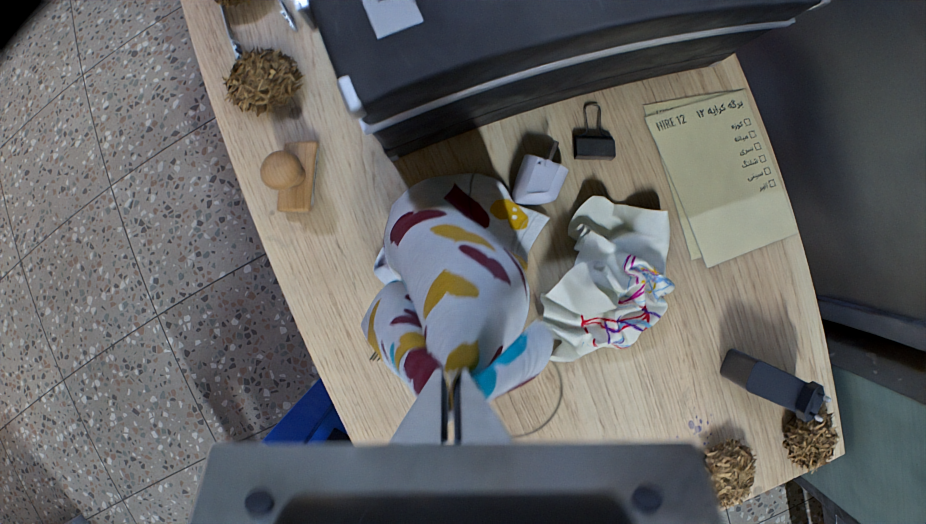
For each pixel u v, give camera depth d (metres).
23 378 0.938
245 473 0.111
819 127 0.456
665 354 0.525
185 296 0.951
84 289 0.907
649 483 0.120
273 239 0.451
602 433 0.544
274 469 0.113
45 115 0.755
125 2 0.704
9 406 0.950
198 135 0.851
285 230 0.450
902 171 0.376
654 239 0.471
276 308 0.985
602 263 0.462
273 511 0.106
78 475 1.029
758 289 0.514
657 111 0.449
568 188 0.467
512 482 0.117
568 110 0.444
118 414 1.002
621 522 0.086
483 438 0.159
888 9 0.278
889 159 0.384
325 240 0.458
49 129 0.770
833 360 0.572
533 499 0.092
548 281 0.493
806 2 0.253
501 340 0.251
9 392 0.940
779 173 0.478
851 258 0.515
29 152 0.776
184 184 0.879
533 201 0.441
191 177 0.877
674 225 0.487
